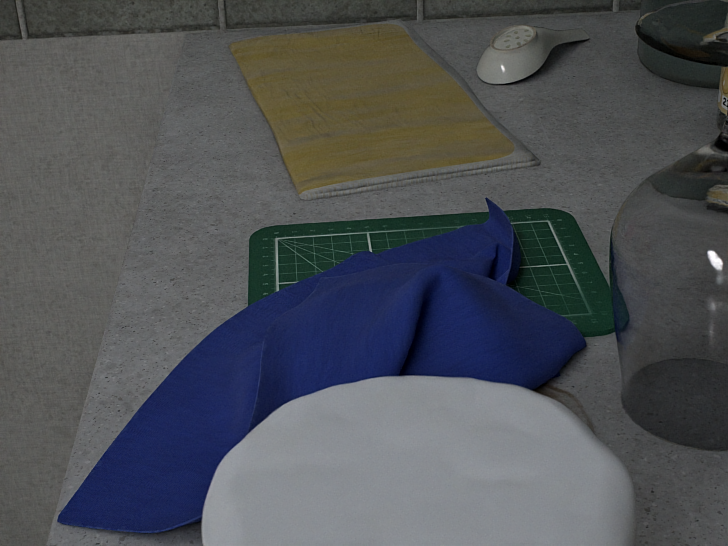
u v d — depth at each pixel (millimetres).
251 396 509
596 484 236
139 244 672
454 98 832
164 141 799
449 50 937
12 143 1041
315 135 786
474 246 644
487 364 525
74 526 469
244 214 700
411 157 748
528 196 708
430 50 929
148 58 1009
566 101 836
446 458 246
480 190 717
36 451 1199
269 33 989
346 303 558
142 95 1025
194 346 578
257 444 251
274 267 638
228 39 979
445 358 532
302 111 823
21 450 1198
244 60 922
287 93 854
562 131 790
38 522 1242
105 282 1110
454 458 246
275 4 992
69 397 1170
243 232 680
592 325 577
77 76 1014
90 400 542
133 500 478
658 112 813
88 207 1073
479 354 527
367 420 258
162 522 465
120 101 1027
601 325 576
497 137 770
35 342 1138
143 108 1031
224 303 613
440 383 269
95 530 466
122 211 1076
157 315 605
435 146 762
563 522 227
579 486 236
